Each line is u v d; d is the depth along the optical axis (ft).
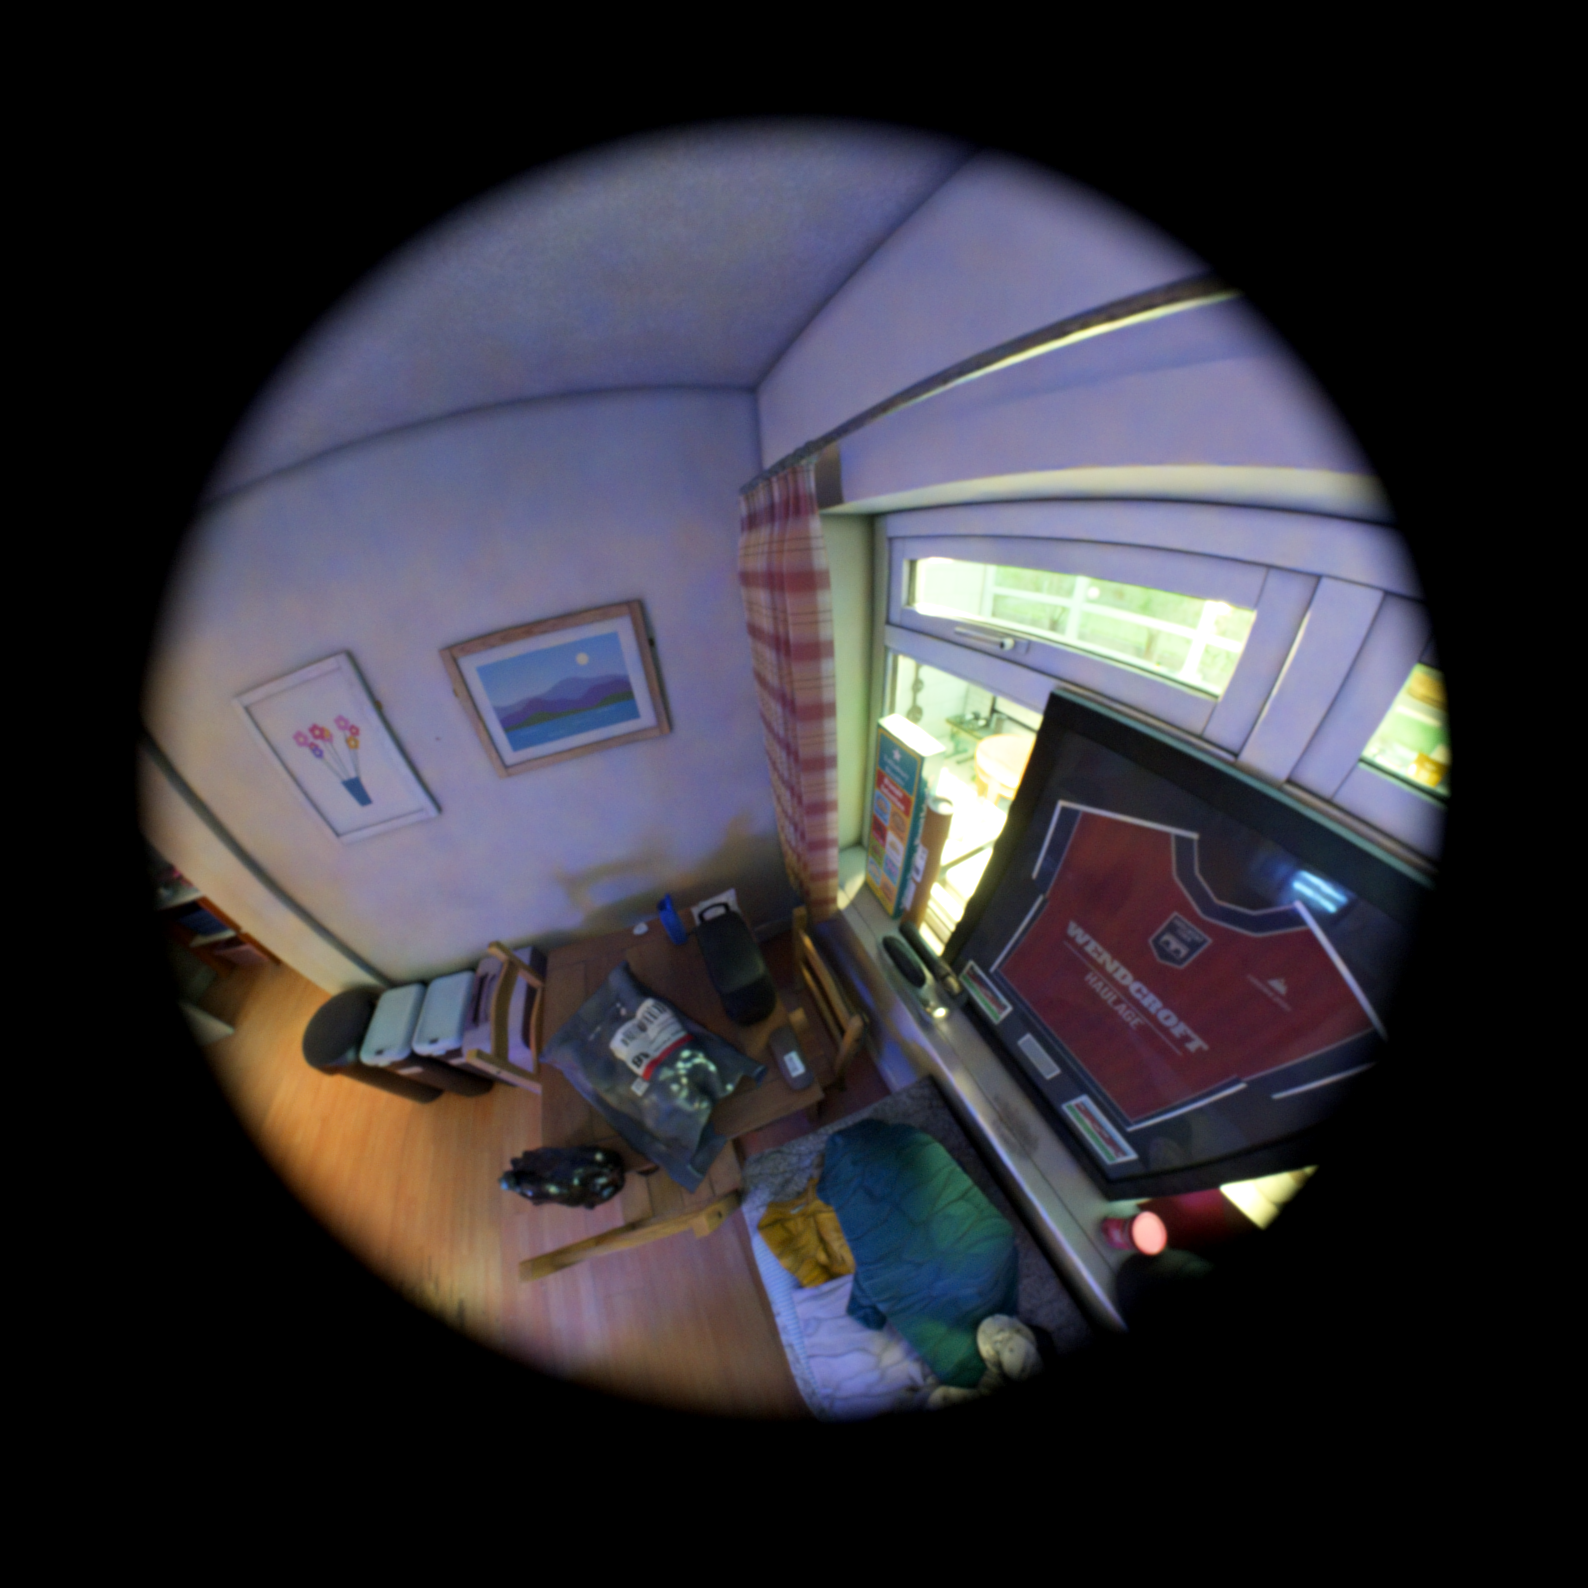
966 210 0.605
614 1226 2.785
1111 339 0.553
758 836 5.237
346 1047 2.624
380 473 1.676
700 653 3.622
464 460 1.938
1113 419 0.667
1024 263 0.598
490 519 2.253
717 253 0.967
